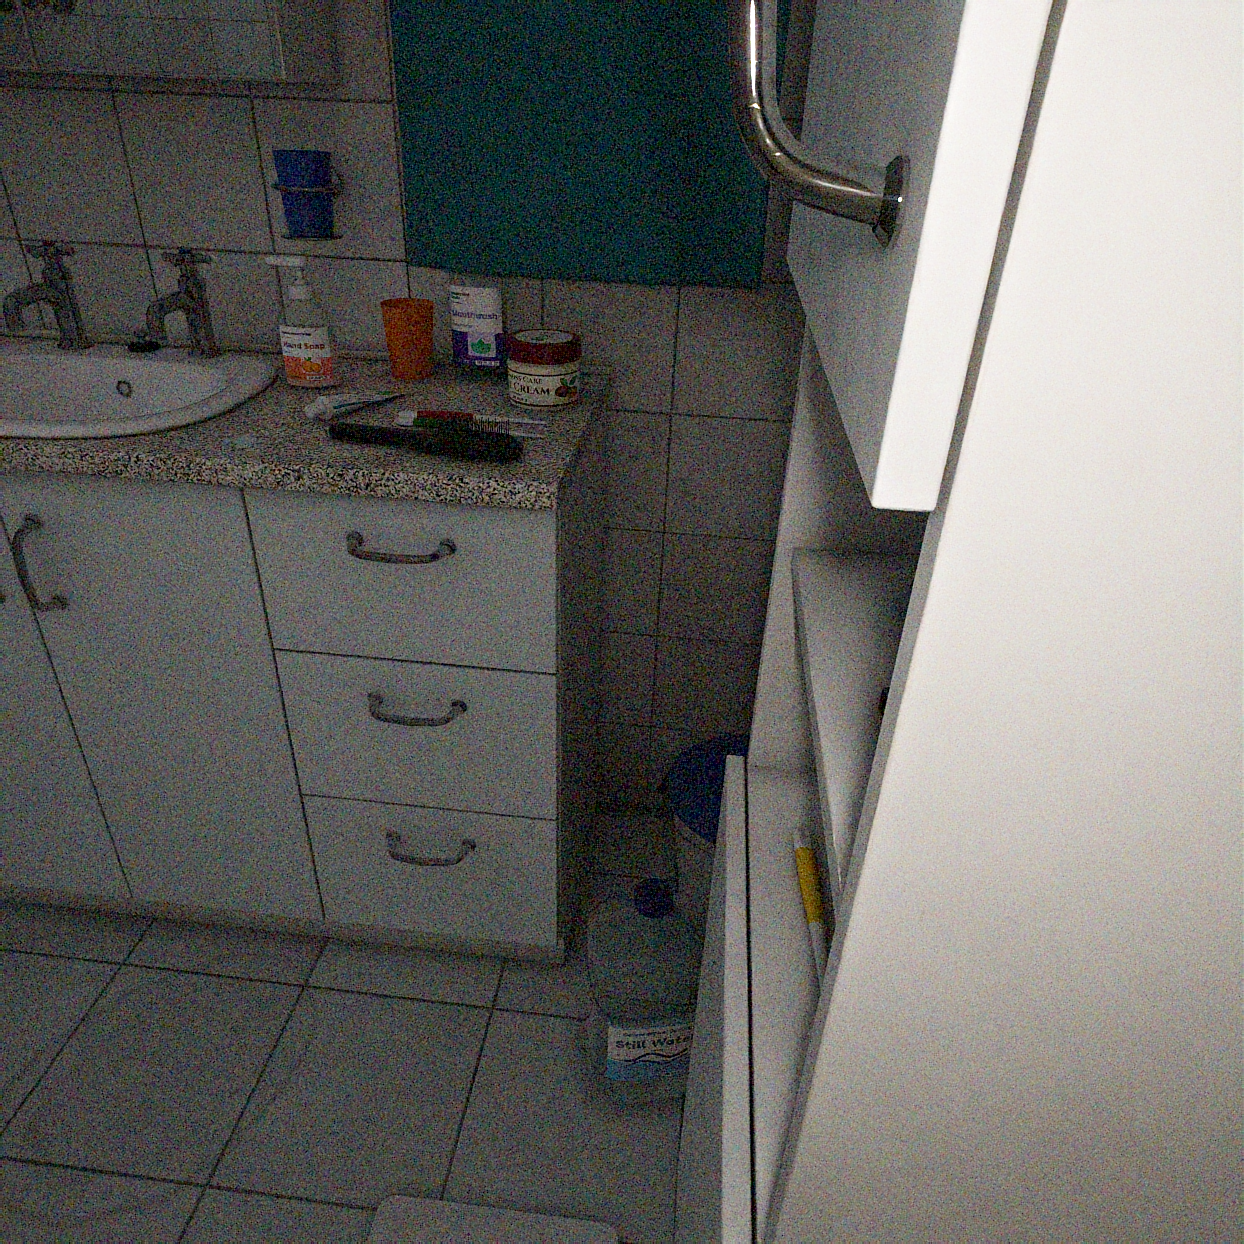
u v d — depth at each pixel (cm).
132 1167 114.7
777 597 68.4
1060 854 26.5
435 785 120.5
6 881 140.5
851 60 32.9
